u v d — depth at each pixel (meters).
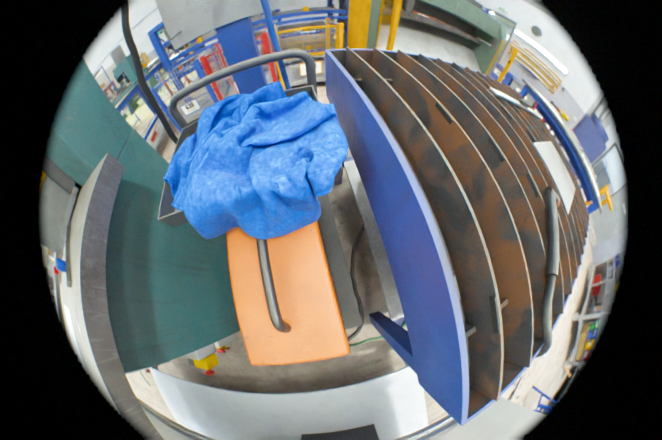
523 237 0.205
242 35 0.275
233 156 0.258
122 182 0.209
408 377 0.494
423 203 0.197
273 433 0.337
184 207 0.223
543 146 0.269
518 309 0.148
